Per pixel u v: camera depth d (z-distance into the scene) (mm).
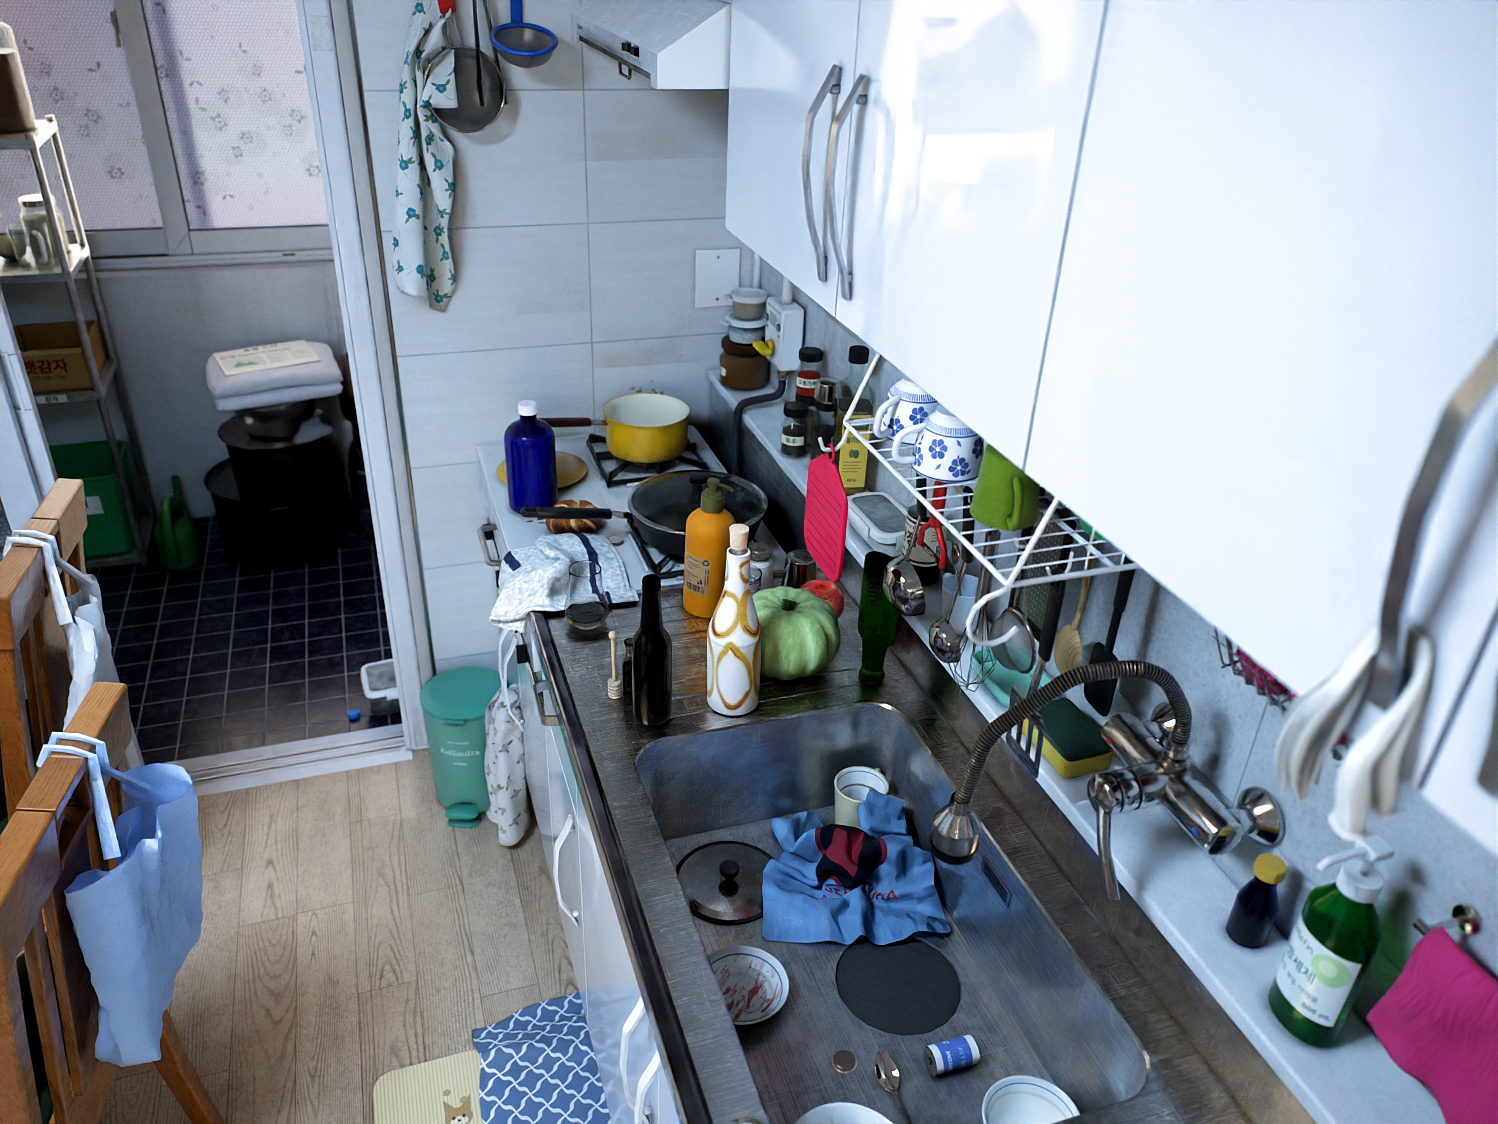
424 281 2142
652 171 2258
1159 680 1131
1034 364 942
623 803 1445
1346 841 1068
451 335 2290
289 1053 2060
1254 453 717
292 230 3503
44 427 3487
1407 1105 998
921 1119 1288
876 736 1677
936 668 1627
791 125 1378
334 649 3157
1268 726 1147
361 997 2170
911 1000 1434
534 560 1955
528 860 2496
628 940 1270
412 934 2306
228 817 2573
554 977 2228
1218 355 736
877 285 1208
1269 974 1117
